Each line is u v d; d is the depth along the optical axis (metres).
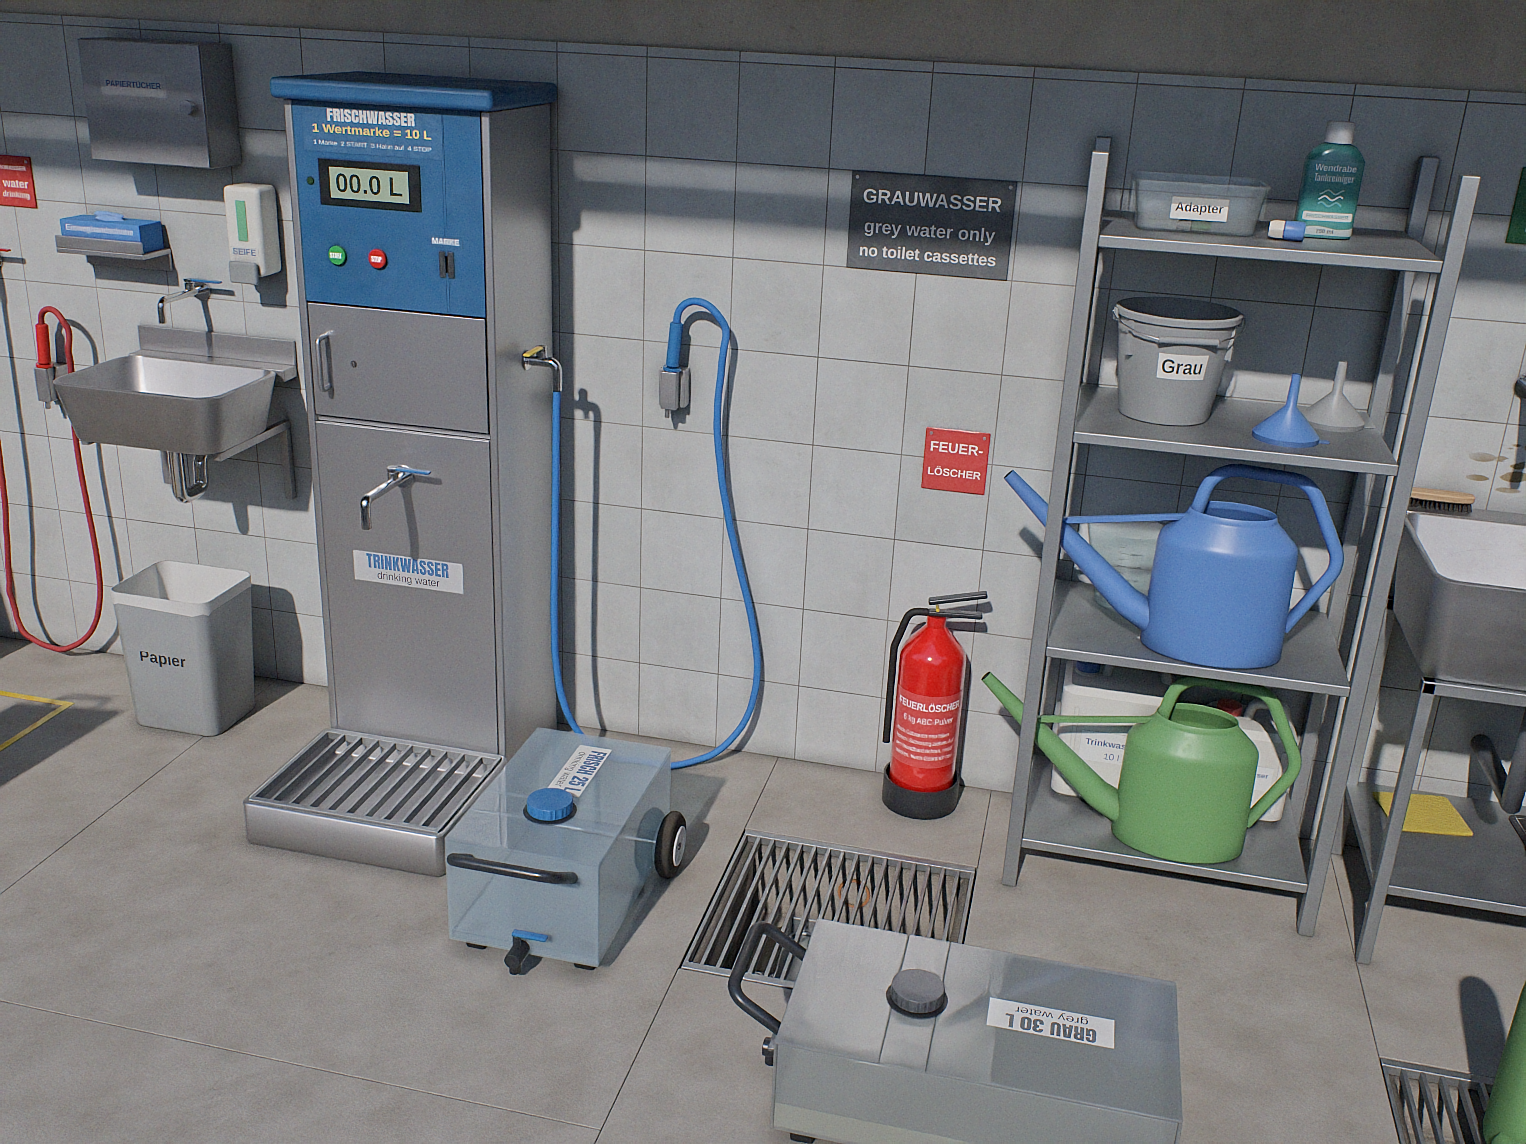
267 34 3.173
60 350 3.589
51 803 3.177
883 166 2.961
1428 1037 2.636
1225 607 2.718
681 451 3.290
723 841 3.150
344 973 2.675
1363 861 3.185
